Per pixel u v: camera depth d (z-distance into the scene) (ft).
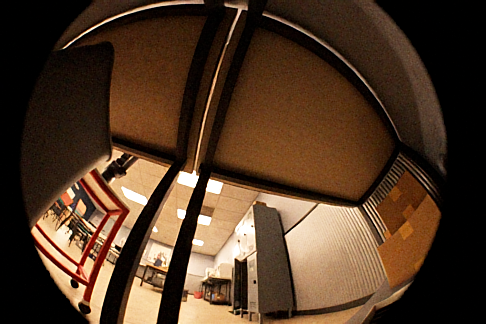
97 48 0.195
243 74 1.136
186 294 6.275
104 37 0.563
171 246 20.237
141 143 1.599
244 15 0.732
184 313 2.508
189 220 0.976
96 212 16.832
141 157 1.735
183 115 1.228
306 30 0.751
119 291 0.286
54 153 0.171
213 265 19.793
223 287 10.412
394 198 0.678
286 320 1.785
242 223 7.229
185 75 1.136
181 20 0.736
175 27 0.784
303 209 4.986
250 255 5.081
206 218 13.289
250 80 1.169
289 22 0.740
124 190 11.914
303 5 0.386
